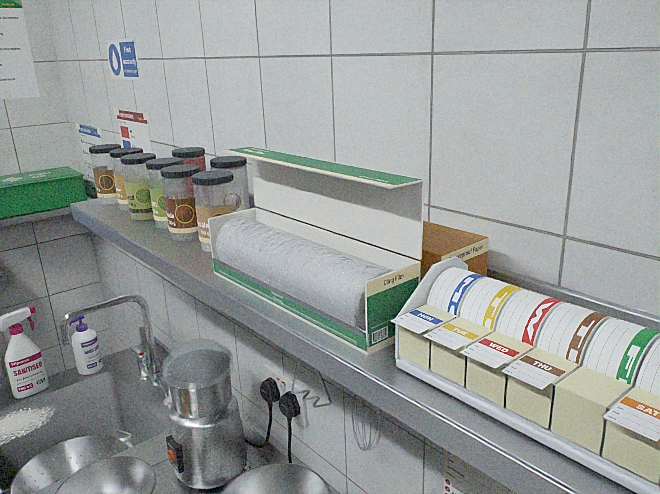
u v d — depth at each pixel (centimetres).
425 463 94.5
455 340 51.2
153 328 183.6
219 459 123.9
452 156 74.4
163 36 128.0
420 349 55.0
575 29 58.3
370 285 59.0
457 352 51.4
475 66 68.4
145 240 102.3
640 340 44.6
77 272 212.3
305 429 123.0
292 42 93.7
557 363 47.1
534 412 46.4
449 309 56.5
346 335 63.5
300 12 90.3
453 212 76.6
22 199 174.6
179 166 100.5
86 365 172.8
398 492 102.4
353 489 114.0
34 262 201.8
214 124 120.3
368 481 109.1
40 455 158.2
